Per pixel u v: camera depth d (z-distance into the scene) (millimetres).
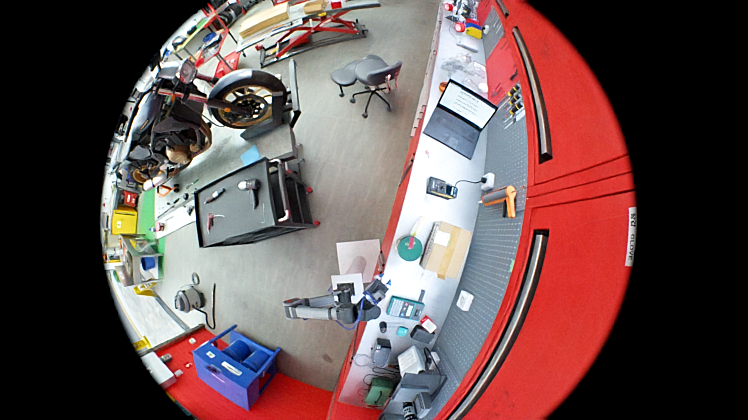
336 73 1741
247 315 2007
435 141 1093
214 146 1358
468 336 718
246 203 1122
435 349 959
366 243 2016
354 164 2088
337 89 2166
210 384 1052
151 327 2020
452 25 1181
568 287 165
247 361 1509
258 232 1360
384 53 2199
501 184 841
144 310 2051
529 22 209
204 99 710
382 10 2310
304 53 2246
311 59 2228
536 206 294
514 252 626
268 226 1067
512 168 754
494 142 972
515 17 269
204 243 1115
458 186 1071
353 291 1049
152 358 693
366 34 2246
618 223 91
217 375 1066
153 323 2026
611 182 106
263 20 1382
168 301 2047
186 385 824
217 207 1128
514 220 678
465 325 785
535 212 294
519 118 701
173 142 844
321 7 1415
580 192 176
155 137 662
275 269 2037
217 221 1121
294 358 1954
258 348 1831
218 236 1114
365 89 2154
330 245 2038
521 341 217
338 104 2148
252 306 2014
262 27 1498
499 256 724
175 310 2035
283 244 2053
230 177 1139
